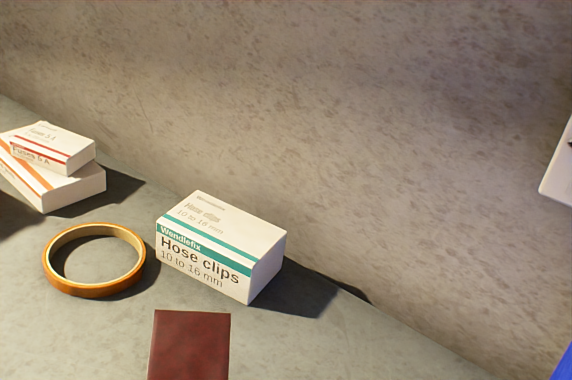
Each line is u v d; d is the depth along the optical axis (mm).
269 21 530
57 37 708
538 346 507
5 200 616
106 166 685
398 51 472
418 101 480
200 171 660
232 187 641
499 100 443
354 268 589
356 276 592
